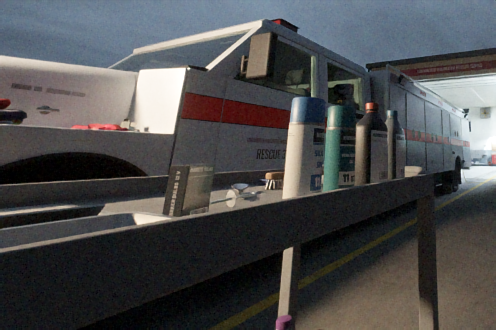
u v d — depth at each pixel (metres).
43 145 1.370
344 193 0.518
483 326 1.680
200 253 0.292
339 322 1.708
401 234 3.572
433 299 0.868
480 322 1.720
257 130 2.448
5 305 0.184
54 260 0.205
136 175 1.770
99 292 0.223
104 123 1.843
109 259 0.230
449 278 2.323
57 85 1.677
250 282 2.221
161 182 0.765
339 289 2.120
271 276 2.332
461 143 8.347
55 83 1.671
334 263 2.616
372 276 2.349
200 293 2.042
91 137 1.522
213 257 0.303
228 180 0.931
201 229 0.295
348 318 1.750
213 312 1.802
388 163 0.896
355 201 0.547
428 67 13.964
